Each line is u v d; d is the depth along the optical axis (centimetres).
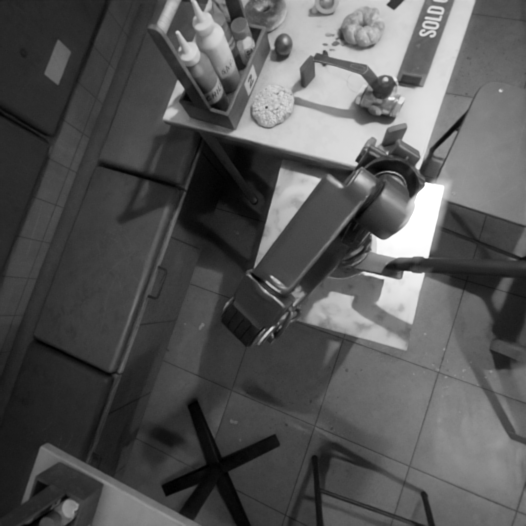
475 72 134.1
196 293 147.9
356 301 67.0
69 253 110.0
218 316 144.3
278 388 134.8
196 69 58.2
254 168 149.7
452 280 126.0
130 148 110.1
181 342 146.5
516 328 119.3
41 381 106.0
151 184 106.6
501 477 114.3
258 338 35.0
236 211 148.8
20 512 55.2
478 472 116.0
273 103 67.9
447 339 123.7
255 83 71.6
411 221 66.6
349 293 67.5
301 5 72.0
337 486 125.3
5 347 113.9
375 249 63.1
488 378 119.1
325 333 133.7
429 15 65.1
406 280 65.4
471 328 122.4
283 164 74.1
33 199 107.1
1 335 111.1
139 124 110.5
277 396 134.5
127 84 113.8
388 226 27.7
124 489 67.2
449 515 116.2
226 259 146.9
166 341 137.1
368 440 125.0
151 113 110.1
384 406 125.4
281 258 30.8
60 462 70.2
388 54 66.3
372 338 65.4
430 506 117.8
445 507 116.8
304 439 130.1
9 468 104.4
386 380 126.4
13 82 86.1
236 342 141.1
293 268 30.9
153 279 107.8
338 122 66.8
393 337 64.6
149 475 141.8
